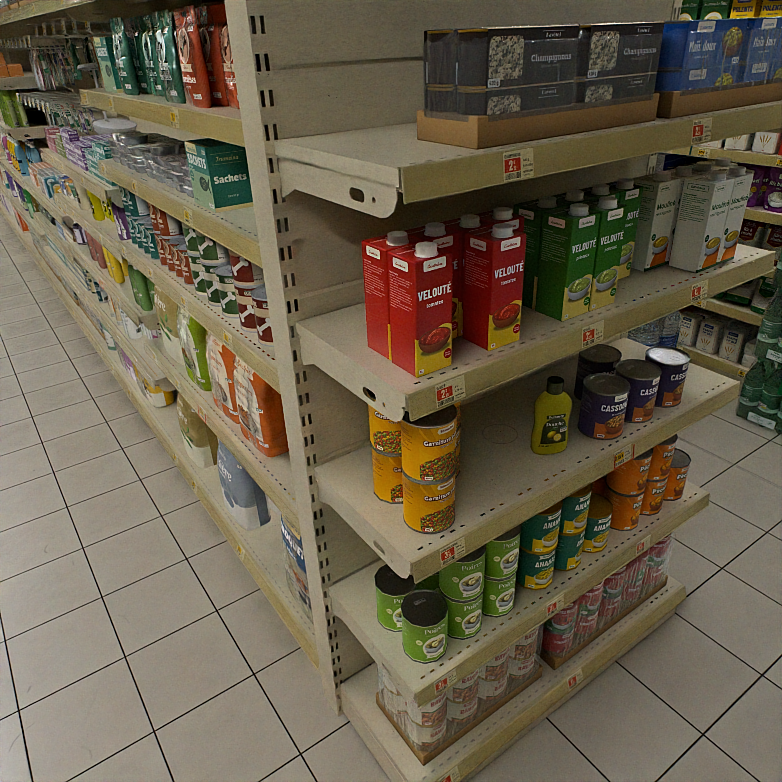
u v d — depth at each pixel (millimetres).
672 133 1043
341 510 1299
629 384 1376
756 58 1167
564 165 921
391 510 1218
